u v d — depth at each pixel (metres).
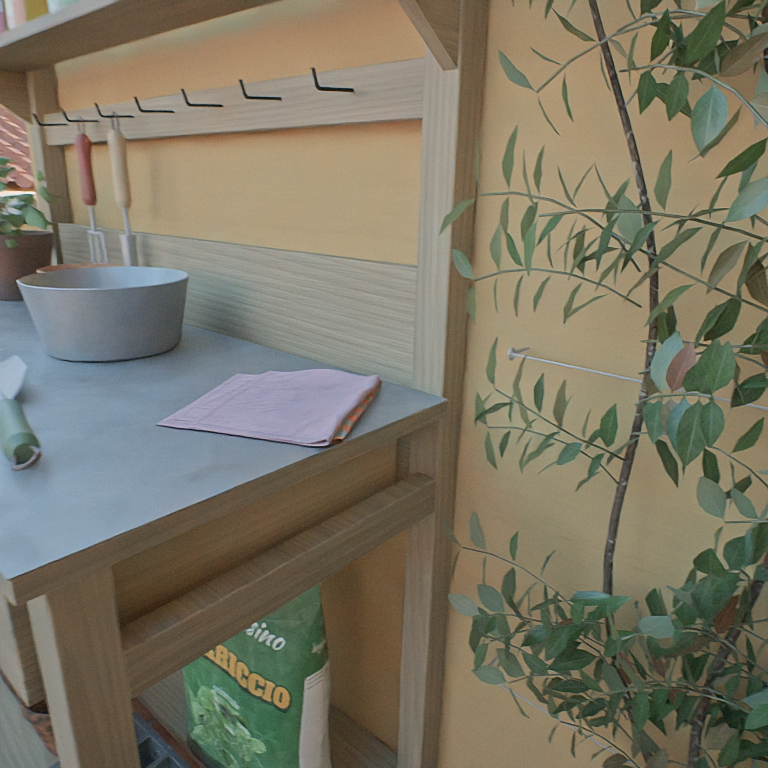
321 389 0.679
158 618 0.479
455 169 0.617
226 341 0.911
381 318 0.746
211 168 0.960
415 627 0.809
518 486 0.708
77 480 0.476
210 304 0.986
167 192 1.059
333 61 0.749
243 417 0.595
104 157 1.179
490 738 0.831
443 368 0.683
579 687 0.613
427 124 0.624
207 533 0.546
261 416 0.596
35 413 0.610
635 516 0.621
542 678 0.748
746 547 0.495
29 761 0.932
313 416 0.598
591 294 0.600
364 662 0.983
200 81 0.931
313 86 0.735
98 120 1.096
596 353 0.610
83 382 0.709
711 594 0.470
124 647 0.447
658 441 0.529
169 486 0.470
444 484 0.741
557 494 0.676
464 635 0.820
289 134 0.828
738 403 0.471
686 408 0.435
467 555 0.785
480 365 0.706
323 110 0.733
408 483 0.711
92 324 0.758
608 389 0.610
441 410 0.679
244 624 0.530
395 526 0.679
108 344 0.776
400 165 0.718
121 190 1.020
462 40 0.580
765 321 0.443
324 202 0.813
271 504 0.600
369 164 0.748
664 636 0.434
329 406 0.626
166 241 1.033
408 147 0.704
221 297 0.961
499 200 0.643
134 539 0.416
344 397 0.651
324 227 0.824
